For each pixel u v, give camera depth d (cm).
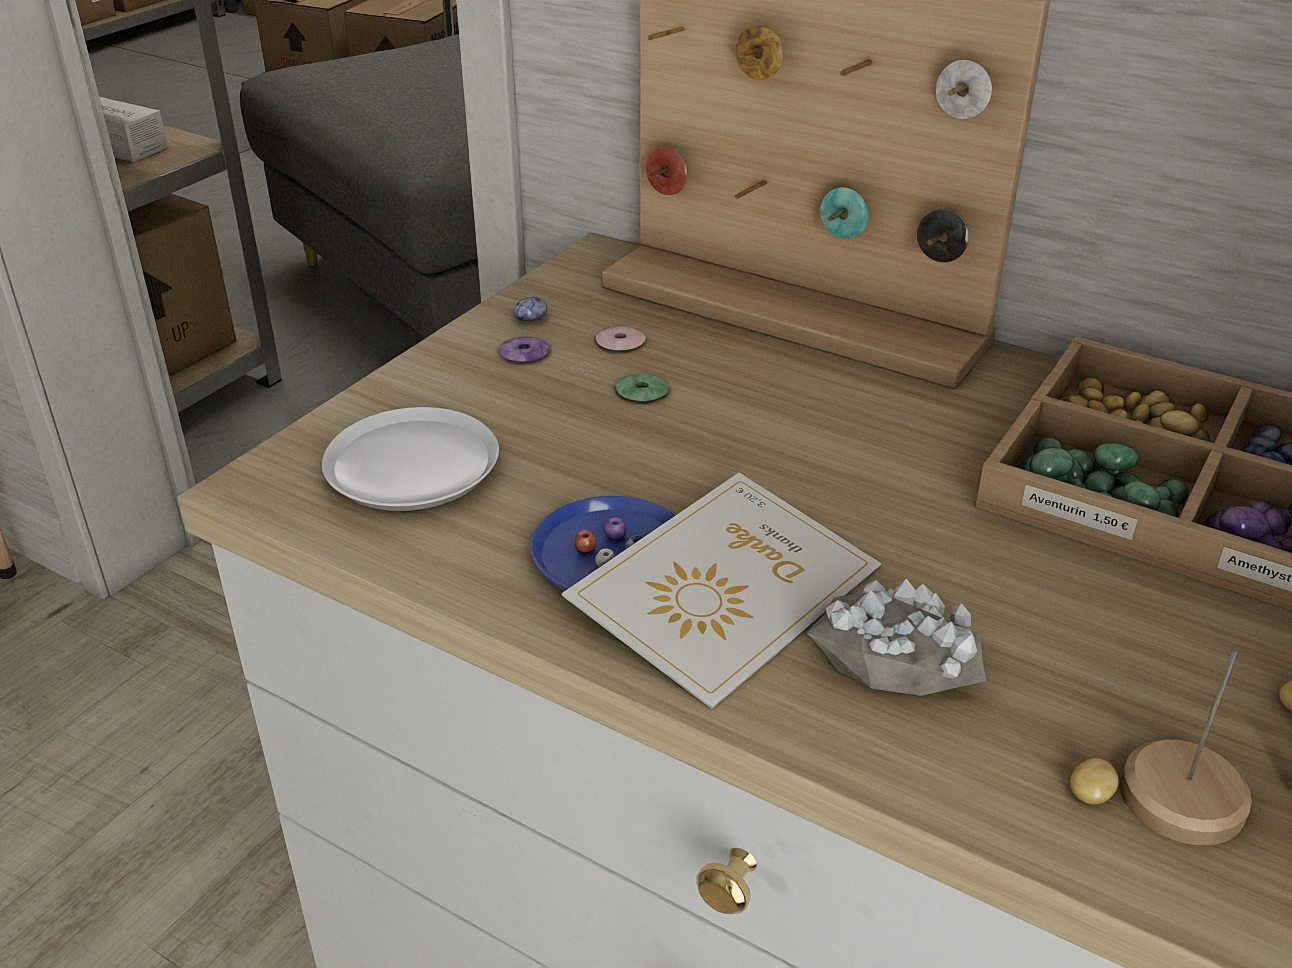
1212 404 92.5
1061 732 68.2
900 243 100.1
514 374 98.7
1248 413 91.5
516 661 74.0
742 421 93.2
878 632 70.7
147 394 208.9
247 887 167.9
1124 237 93.8
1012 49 88.2
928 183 96.4
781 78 98.6
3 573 218.4
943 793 64.8
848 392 96.5
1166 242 92.4
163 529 220.9
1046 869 61.0
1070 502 80.5
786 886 73.4
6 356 193.6
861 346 99.3
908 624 71.0
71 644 205.9
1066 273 97.6
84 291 192.6
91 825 176.2
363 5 365.2
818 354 101.2
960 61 88.5
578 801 80.6
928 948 69.3
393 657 83.9
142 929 162.7
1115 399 92.1
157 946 160.7
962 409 94.5
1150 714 69.3
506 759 82.7
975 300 99.1
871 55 93.8
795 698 70.3
